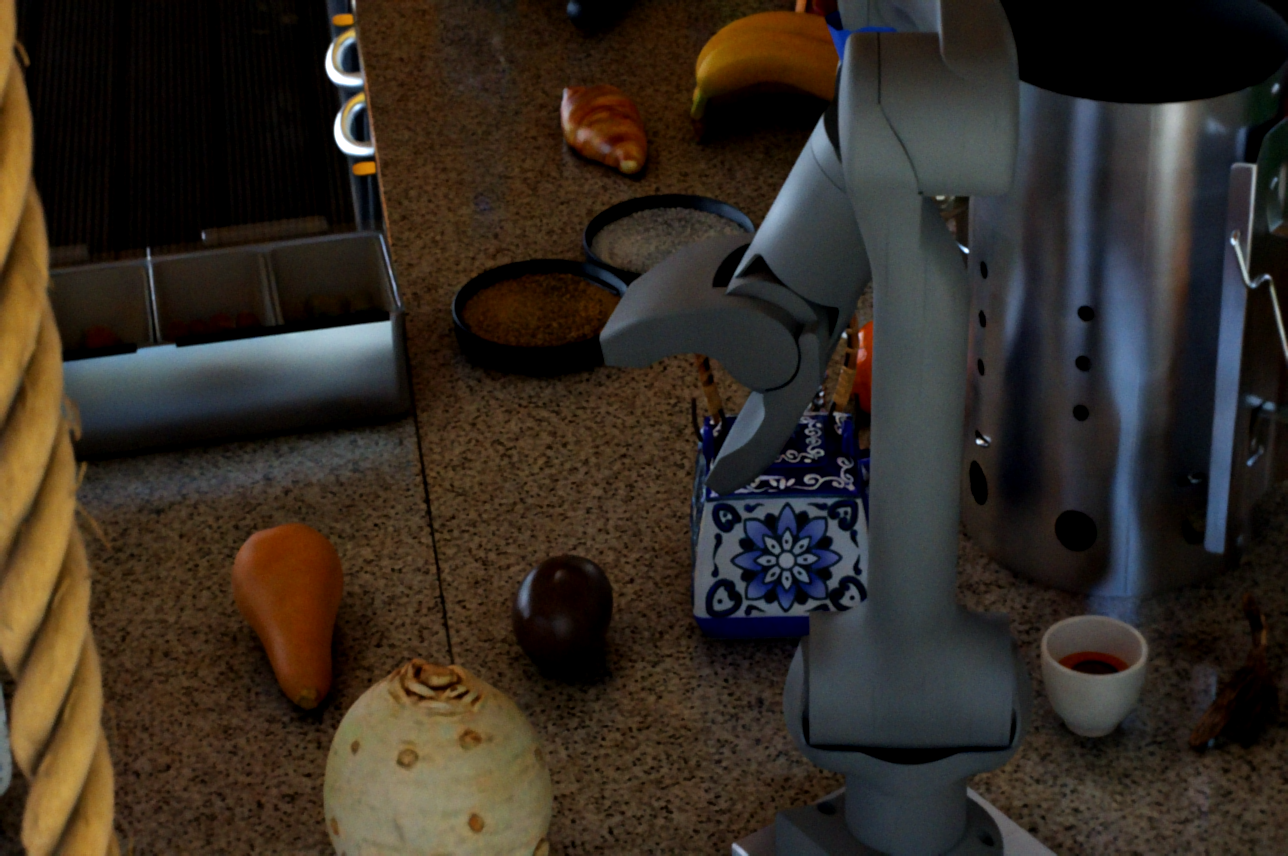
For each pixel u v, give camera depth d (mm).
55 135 4756
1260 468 1820
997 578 1834
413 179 2337
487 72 2509
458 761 1502
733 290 1588
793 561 1755
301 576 1756
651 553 1869
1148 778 1659
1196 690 1729
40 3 5227
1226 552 1776
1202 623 1787
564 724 1717
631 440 1987
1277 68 1779
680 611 1813
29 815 760
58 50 5047
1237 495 1796
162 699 1750
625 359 1625
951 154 1251
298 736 1715
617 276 2142
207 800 1666
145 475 1966
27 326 696
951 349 1345
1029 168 1717
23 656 741
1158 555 1802
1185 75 1850
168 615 1825
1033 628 1787
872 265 1322
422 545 1884
